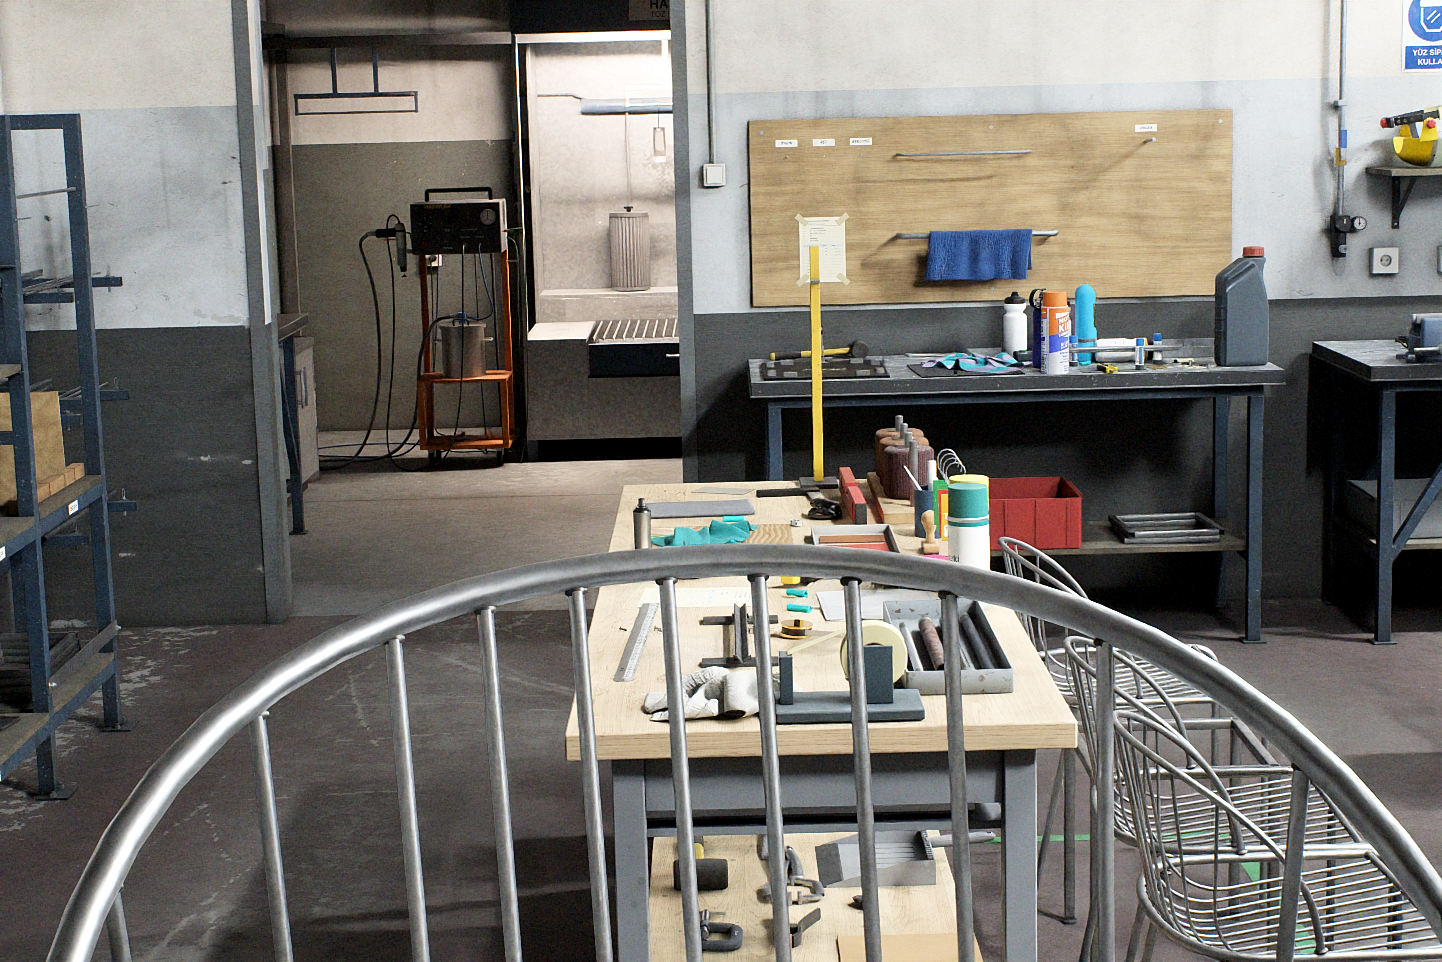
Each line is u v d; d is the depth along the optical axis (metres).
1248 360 7.131
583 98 12.047
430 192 11.030
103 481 6.460
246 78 7.546
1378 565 7.140
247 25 7.519
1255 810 5.569
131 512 7.777
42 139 7.578
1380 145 7.598
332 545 9.191
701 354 7.699
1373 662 6.945
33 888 5.233
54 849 5.505
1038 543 7.215
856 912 4.238
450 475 10.826
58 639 6.415
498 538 9.249
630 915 3.199
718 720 3.155
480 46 12.060
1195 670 0.821
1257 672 6.863
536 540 9.187
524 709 6.657
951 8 7.522
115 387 7.289
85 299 6.362
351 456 11.447
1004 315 7.546
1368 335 7.697
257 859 5.395
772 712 0.848
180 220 7.622
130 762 6.220
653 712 3.205
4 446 5.927
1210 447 7.755
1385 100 7.574
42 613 5.855
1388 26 7.537
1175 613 7.649
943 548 4.291
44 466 6.227
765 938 4.119
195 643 7.576
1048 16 7.527
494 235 10.891
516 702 6.736
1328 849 3.879
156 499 7.770
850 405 7.103
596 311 11.922
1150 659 0.831
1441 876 5.079
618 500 10.046
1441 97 7.574
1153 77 7.560
